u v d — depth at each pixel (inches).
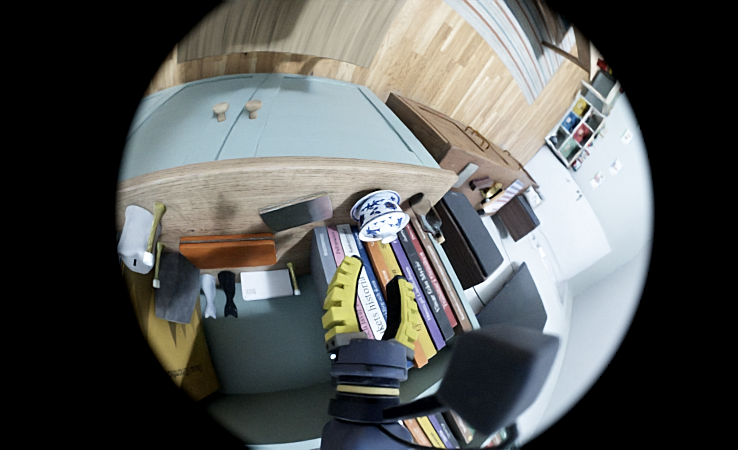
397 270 12.36
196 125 5.90
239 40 3.83
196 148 5.03
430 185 12.43
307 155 8.13
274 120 9.28
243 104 8.68
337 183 8.69
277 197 7.64
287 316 15.20
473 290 29.59
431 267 13.78
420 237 14.82
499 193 29.50
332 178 8.24
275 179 6.72
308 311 16.65
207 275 9.95
